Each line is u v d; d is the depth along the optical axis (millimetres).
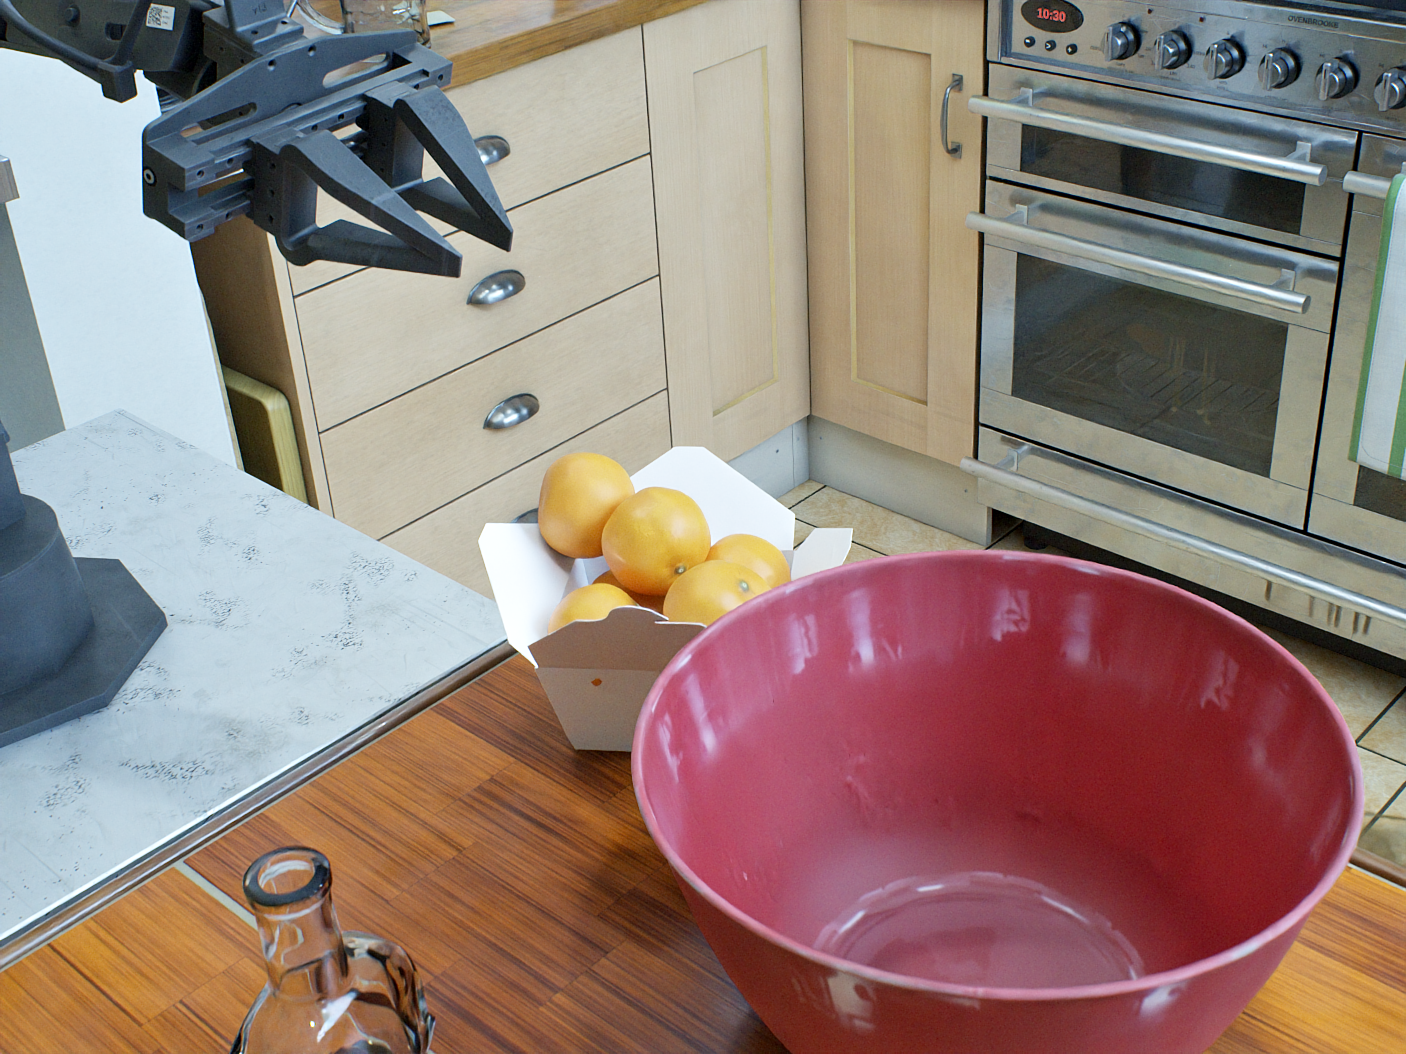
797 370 2836
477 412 2340
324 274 2085
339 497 2210
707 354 2656
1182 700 799
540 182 2294
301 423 2134
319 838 910
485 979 819
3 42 785
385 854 897
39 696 1042
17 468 1310
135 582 1146
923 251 2602
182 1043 795
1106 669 822
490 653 1046
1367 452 2150
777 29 2542
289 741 1006
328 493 2195
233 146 696
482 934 844
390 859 894
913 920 829
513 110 2221
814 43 2571
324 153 690
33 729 1023
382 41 765
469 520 2393
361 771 956
